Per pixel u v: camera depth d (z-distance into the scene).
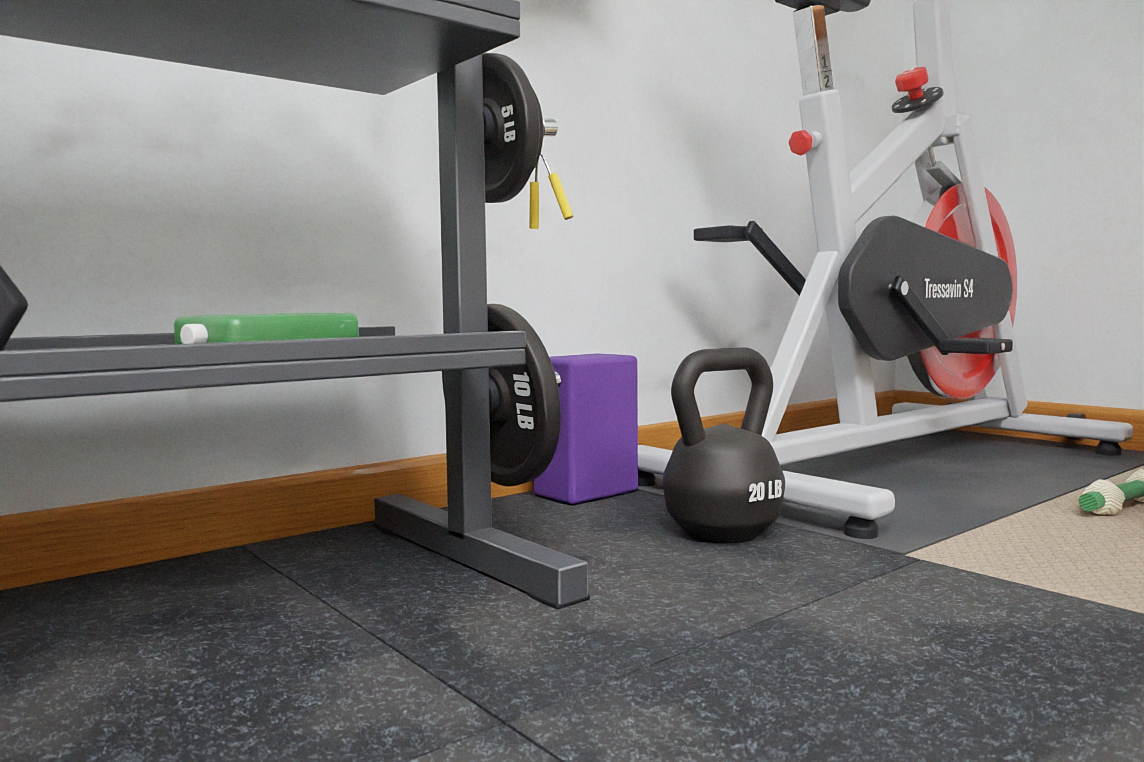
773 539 1.105
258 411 1.130
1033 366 1.879
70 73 0.969
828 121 1.332
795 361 1.326
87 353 0.624
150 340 0.915
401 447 1.268
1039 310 1.862
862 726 0.622
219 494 1.092
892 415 1.577
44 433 0.976
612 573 0.975
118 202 1.008
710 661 0.736
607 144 1.484
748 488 1.050
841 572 0.970
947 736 0.607
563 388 1.284
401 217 1.243
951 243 1.495
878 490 1.111
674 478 1.091
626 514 1.241
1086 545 1.082
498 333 0.854
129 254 1.019
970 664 0.724
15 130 0.939
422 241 1.268
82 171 0.983
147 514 1.038
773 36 1.749
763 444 1.086
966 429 1.992
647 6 1.522
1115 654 0.741
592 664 0.733
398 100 1.228
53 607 0.885
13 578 0.954
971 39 1.936
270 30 0.815
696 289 1.653
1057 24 1.795
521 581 0.913
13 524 0.952
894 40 2.034
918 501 1.307
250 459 1.127
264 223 1.118
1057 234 1.823
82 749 0.602
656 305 1.587
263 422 1.135
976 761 0.574
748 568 0.988
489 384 1.010
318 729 0.626
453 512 1.016
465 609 0.866
